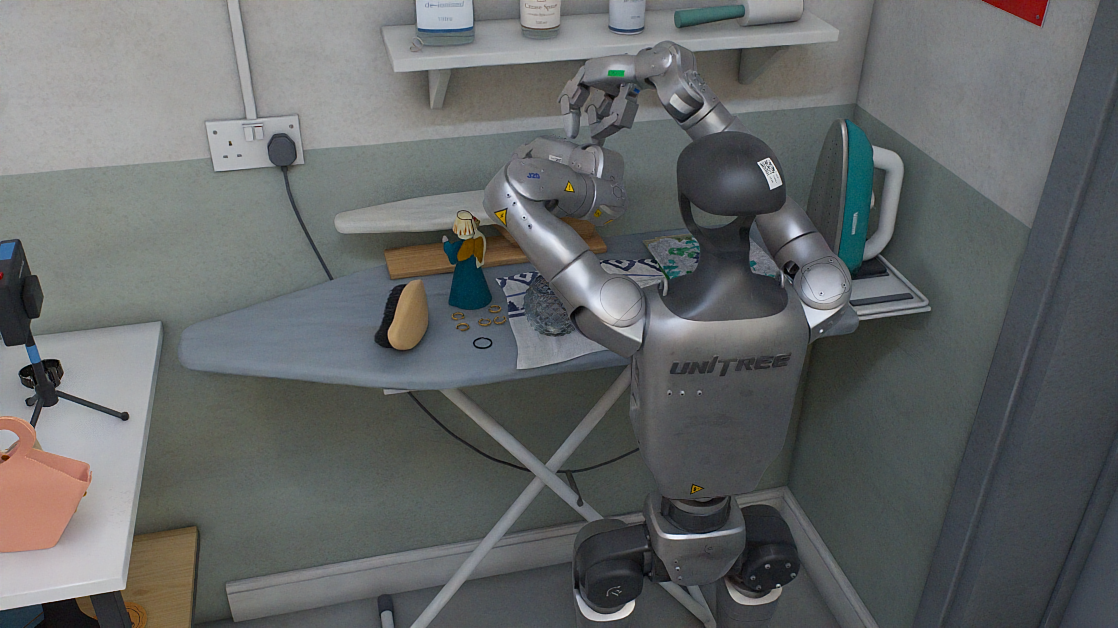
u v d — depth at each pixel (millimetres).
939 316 1712
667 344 1167
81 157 1591
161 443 1911
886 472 1948
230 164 1647
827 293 1207
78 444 1485
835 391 2113
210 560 2092
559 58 1517
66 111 1549
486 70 1680
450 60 1477
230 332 1564
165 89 1568
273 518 2075
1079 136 1320
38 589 1249
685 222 1188
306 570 2165
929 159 1685
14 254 1372
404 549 2213
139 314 1759
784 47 1628
